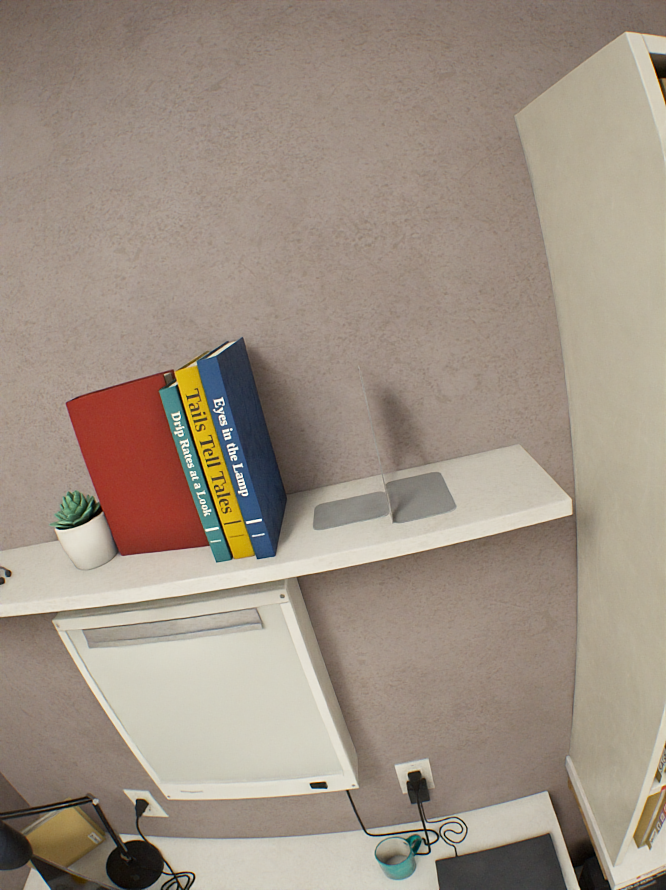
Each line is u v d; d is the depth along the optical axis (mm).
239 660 774
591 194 483
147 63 565
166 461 628
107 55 554
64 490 767
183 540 664
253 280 677
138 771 990
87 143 601
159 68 570
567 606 853
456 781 1004
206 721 821
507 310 695
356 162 629
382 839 1022
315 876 944
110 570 651
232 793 883
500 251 669
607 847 722
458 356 715
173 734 835
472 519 582
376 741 948
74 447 745
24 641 869
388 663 879
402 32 563
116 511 662
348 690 899
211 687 794
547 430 751
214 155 620
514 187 640
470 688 906
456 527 575
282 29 559
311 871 959
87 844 998
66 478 761
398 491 693
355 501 693
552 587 839
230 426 553
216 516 597
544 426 749
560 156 520
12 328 682
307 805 1023
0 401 718
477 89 593
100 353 701
